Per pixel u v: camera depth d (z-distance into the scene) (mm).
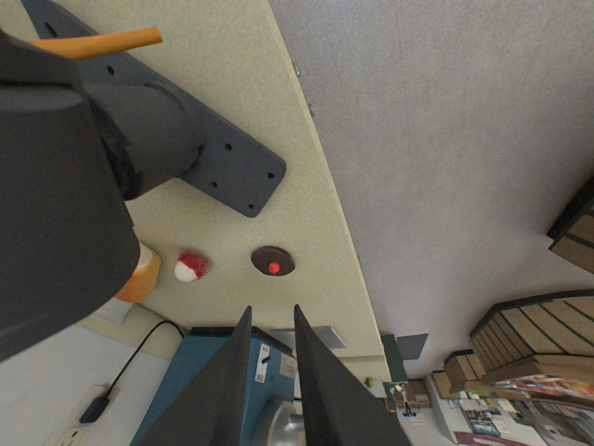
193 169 126
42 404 241
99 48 57
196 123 105
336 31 627
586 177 845
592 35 540
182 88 106
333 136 898
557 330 1427
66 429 251
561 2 502
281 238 190
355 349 467
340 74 722
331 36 639
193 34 87
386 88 734
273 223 176
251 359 333
